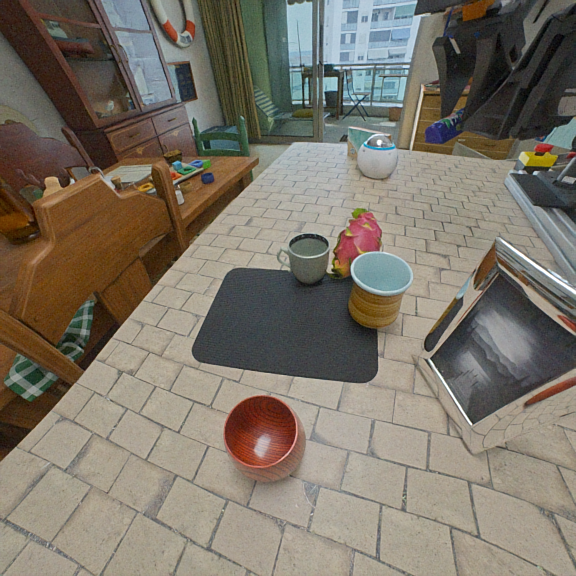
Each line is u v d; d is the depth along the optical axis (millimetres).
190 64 2713
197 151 2992
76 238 424
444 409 297
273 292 447
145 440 292
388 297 318
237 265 507
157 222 613
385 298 320
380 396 317
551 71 249
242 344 380
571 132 1397
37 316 393
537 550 211
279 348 372
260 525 231
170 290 472
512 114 286
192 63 2784
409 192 682
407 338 372
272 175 801
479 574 203
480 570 204
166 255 821
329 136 3810
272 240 556
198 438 293
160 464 273
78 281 450
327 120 4620
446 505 232
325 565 209
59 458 280
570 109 255
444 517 226
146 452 282
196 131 1408
